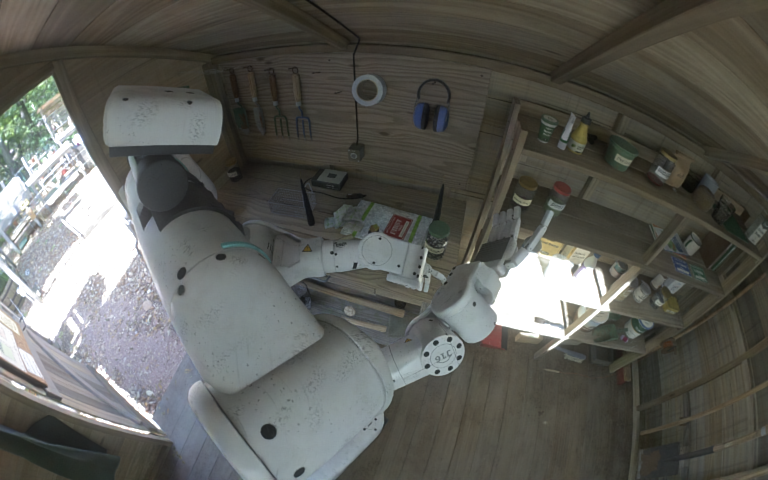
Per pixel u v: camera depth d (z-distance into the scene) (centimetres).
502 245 50.4
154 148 15.9
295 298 20.9
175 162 18.3
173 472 104.8
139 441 94.6
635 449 100.4
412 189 125.5
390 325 153.3
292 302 20.3
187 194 23.1
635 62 36.2
